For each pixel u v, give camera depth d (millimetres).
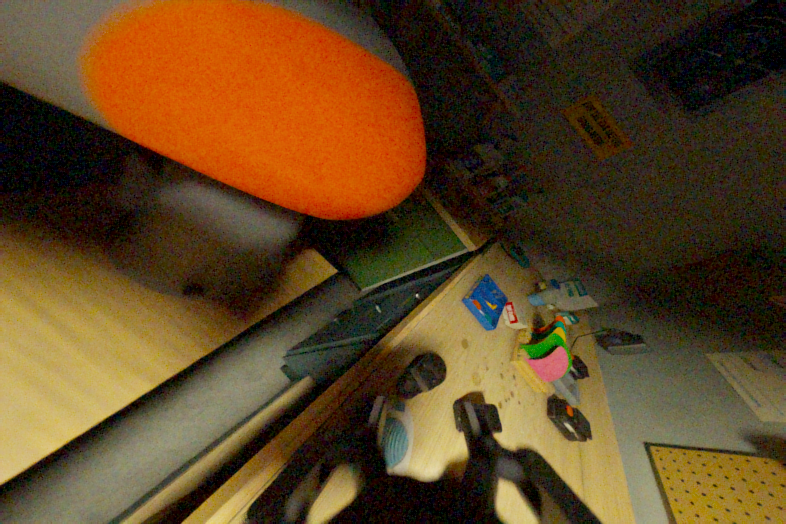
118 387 294
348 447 138
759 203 1012
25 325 274
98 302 320
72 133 1077
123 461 729
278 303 471
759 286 840
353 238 1386
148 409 811
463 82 1313
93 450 706
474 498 100
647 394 817
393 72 156
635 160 1130
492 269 1033
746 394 691
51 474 648
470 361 605
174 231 285
